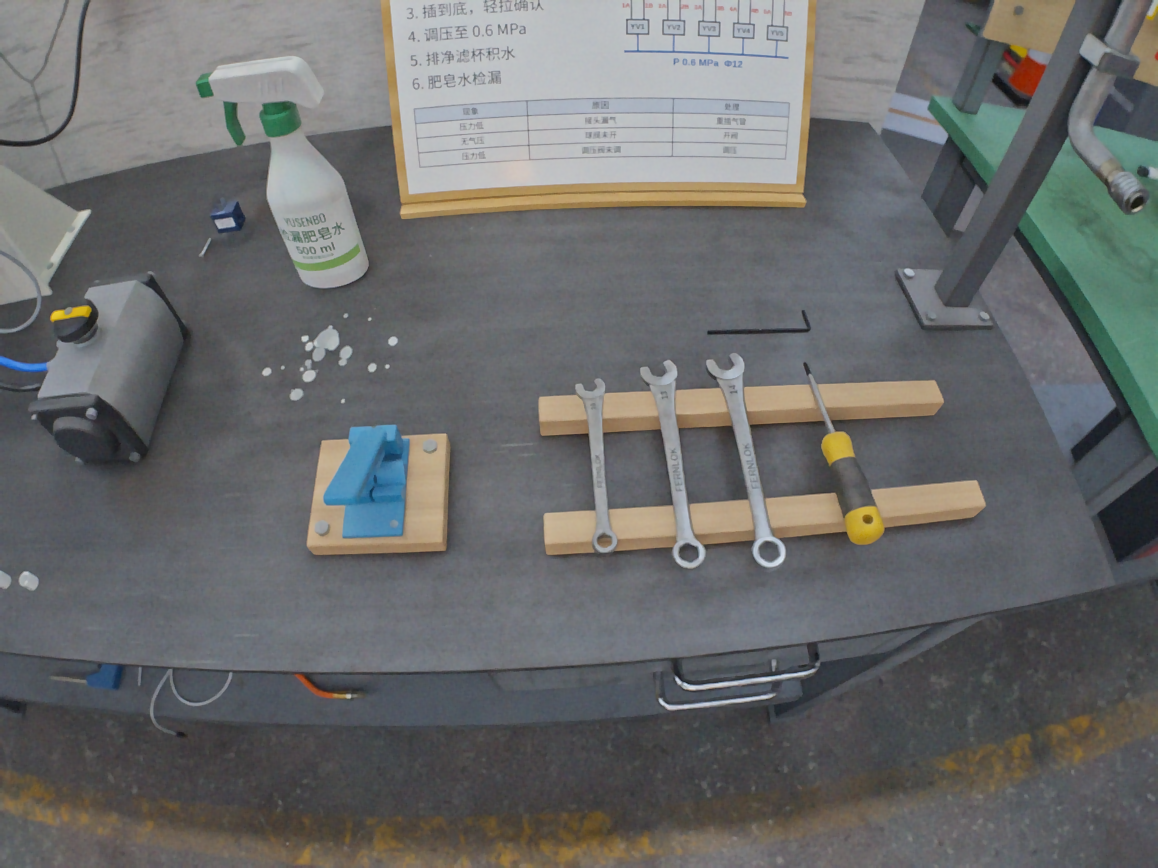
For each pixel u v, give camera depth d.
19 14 0.513
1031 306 1.725
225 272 0.605
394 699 0.960
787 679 0.496
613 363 0.538
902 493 0.448
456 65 0.568
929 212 0.673
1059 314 1.714
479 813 1.019
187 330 0.551
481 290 0.584
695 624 0.418
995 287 1.762
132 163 0.743
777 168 0.645
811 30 0.564
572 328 0.558
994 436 0.502
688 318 0.567
